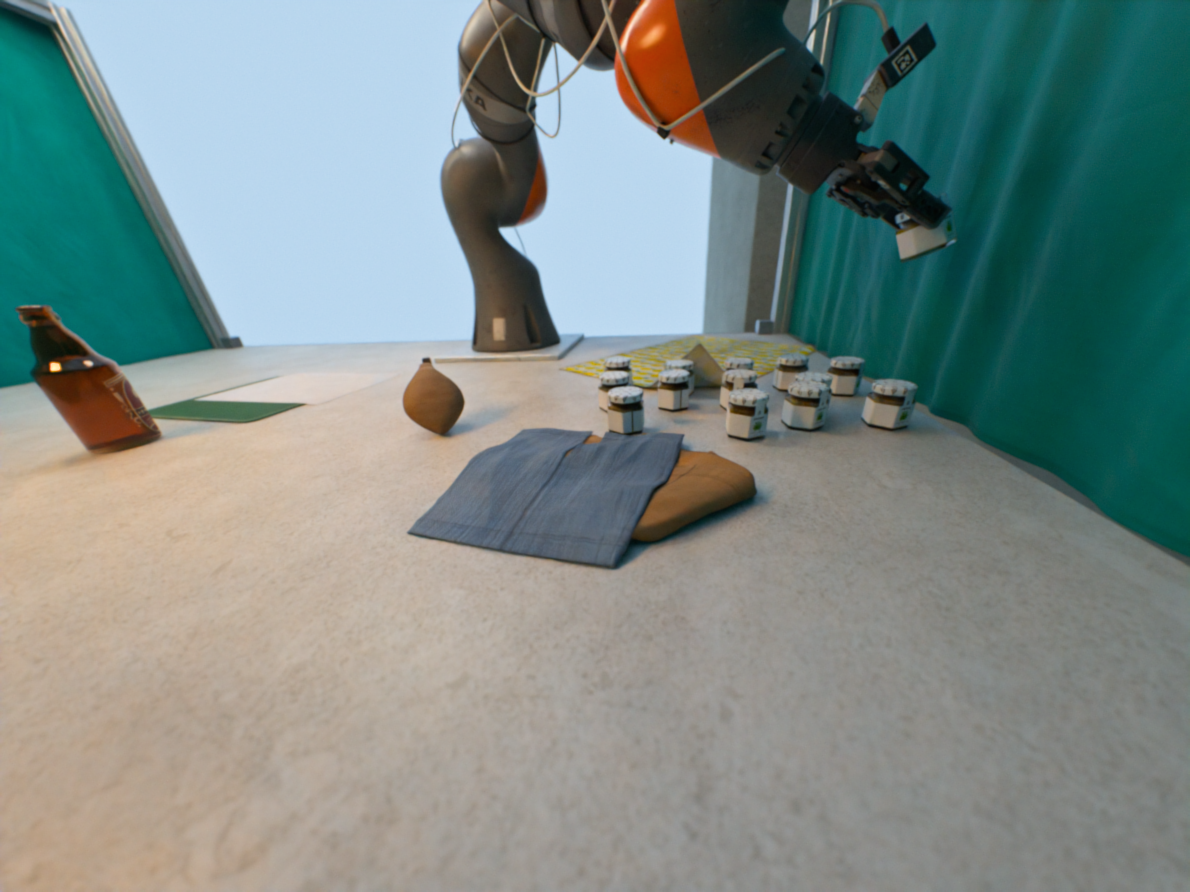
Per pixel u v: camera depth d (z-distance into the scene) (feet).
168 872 0.453
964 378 1.481
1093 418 1.044
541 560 0.913
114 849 0.474
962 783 0.495
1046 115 1.156
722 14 1.076
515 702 0.614
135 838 0.483
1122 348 0.982
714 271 12.824
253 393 2.397
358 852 0.461
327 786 0.523
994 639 0.675
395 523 1.079
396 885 0.435
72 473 1.479
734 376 1.678
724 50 1.118
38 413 2.261
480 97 2.139
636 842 0.458
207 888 0.440
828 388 1.466
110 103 3.391
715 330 12.506
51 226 3.165
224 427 1.884
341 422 1.873
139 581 0.911
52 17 3.065
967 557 0.859
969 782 0.496
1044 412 1.167
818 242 2.899
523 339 3.085
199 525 1.114
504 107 2.177
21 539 1.091
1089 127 1.061
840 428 1.535
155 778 0.541
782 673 0.637
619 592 0.812
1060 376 1.120
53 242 3.177
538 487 1.143
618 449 1.286
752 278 7.821
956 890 0.412
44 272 3.147
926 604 0.749
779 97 1.172
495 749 0.555
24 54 3.024
